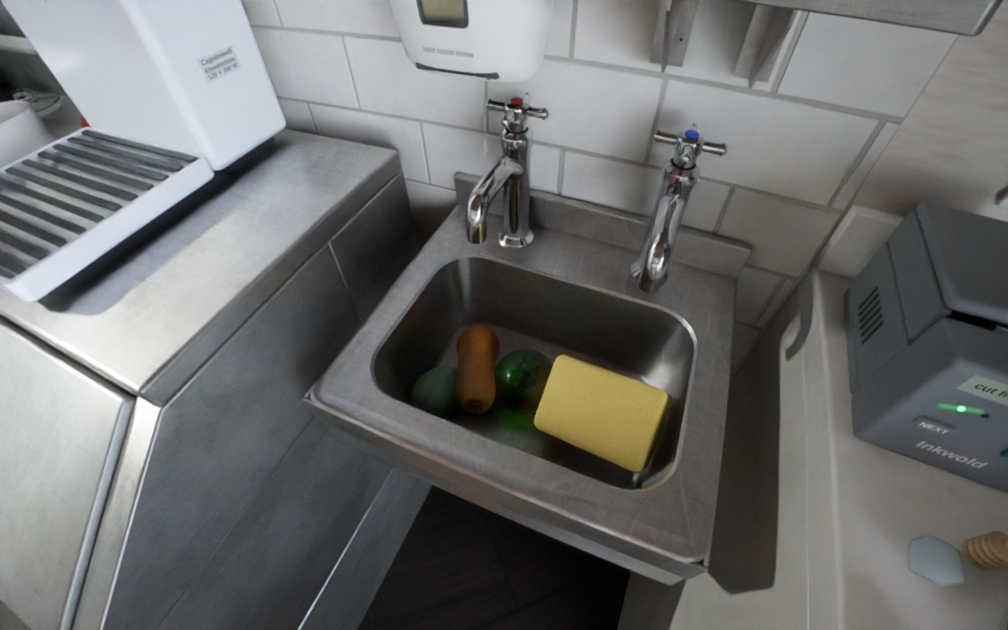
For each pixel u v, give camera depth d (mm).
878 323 346
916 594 260
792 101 381
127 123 495
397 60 514
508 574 1037
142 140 505
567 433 455
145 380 319
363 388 427
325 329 512
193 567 407
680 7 361
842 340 401
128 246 428
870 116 363
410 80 527
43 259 357
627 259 548
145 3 368
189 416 361
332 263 490
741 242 498
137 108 464
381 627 960
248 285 388
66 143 522
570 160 522
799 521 341
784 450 411
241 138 506
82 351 337
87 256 387
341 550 708
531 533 1102
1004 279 275
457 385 494
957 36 301
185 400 353
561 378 468
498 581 1027
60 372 360
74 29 409
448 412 510
